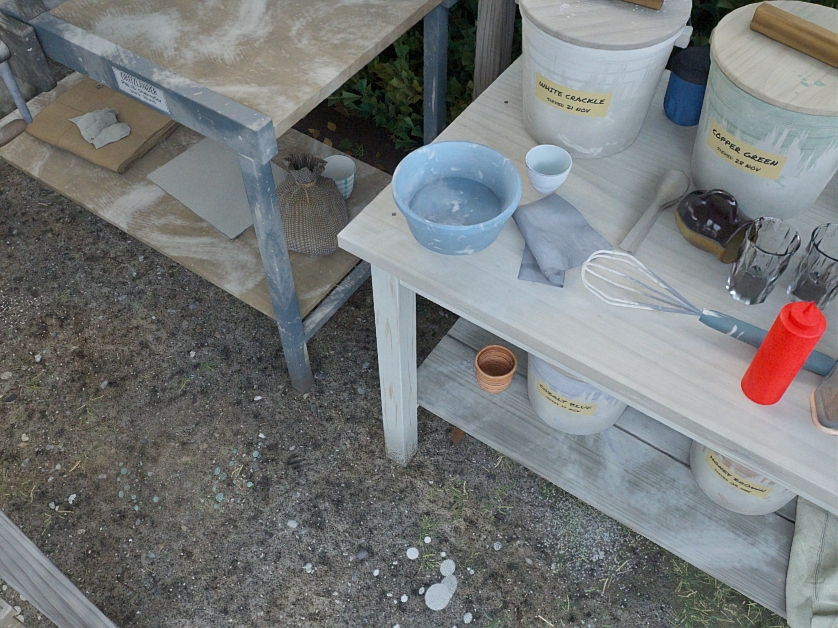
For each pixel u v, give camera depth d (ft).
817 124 3.679
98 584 5.618
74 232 7.658
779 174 3.974
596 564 5.706
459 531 5.855
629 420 5.586
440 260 4.119
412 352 5.139
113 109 7.419
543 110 4.429
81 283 7.276
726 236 3.899
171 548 5.776
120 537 5.826
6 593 5.577
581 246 4.164
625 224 4.273
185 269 7.376
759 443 3.481
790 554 4.977
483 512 5.944
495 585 5.616
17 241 7.589
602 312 3.916
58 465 6.174
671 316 3.901
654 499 5.229
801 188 4.061
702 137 4.220
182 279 7.303
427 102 6.261
